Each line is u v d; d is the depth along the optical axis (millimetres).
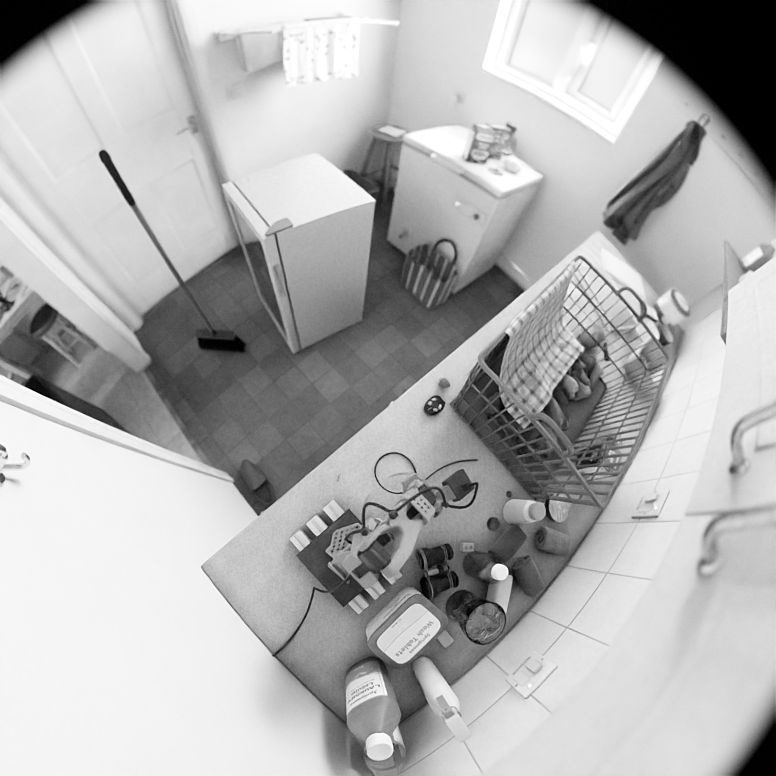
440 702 423
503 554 606
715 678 53
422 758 431
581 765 80
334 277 1278
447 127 1115
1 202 517
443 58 827
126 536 480
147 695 266
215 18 428
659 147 476
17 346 1560
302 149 1426
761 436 97
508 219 1293
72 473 436
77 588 294
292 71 697
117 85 526
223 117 963
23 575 224
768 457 86
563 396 690
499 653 578
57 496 364
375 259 1878
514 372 651
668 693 72
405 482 555
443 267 1638
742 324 161
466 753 378
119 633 307
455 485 515
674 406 638
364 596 643
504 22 450
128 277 1486
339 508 650
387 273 1854
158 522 627
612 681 111
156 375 1721
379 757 331
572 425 713
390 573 388
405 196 1443
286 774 315
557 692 362
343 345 1747
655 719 67
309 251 1055
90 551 365
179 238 1536
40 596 230
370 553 392
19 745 93
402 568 655
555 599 580
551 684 388
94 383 1720
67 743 134
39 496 324
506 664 528
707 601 88
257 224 913
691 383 602
